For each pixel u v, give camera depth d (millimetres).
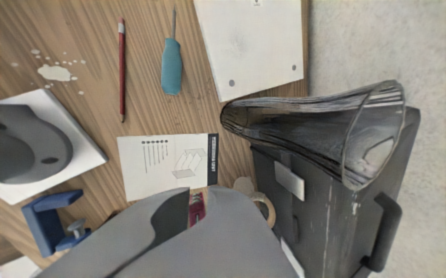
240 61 211
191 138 224
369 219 153
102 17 152
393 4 172
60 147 148
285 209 201
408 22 165
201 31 194
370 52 204
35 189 156
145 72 180
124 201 208
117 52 164
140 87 182
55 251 171
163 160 214
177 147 218
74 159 163
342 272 160
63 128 153
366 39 204
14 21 130
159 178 219
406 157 147
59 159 149
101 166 185
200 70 207
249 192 247
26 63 138
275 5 212
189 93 208
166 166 219
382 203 136
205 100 221
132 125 188
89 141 167
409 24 164
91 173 183
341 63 244
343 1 218
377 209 156
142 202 54
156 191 222
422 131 177
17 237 168
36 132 135
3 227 161
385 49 189
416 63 167
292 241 207
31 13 132
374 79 208
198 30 193
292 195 171
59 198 161
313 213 143
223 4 182
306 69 292
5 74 135
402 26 170
